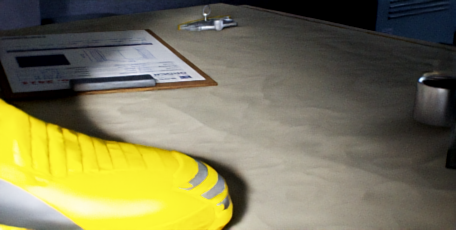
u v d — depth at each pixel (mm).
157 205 520
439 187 677
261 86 958
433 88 811
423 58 1101
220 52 1114
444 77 853
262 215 619
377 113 867
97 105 877
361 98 918
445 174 705
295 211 627
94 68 1002
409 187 676
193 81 955
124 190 524
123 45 1122
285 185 675
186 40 1181
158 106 878
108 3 3160
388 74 1018
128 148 561
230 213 541
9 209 520
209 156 736
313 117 850
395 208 635
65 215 519
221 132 800
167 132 797
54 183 523
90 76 967
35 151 526
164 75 976
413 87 964
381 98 919
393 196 658
